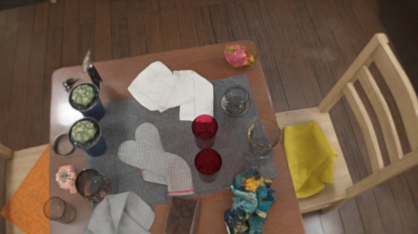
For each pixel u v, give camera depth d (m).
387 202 1.737
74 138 0.950
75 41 2.184
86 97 0.997
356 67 1.156
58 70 1.208
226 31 2.206
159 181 1.018
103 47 2.160
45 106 1.986
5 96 2.017
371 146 1.144
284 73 2.072
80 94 0.996
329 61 2.109
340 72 2.075
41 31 2.225
